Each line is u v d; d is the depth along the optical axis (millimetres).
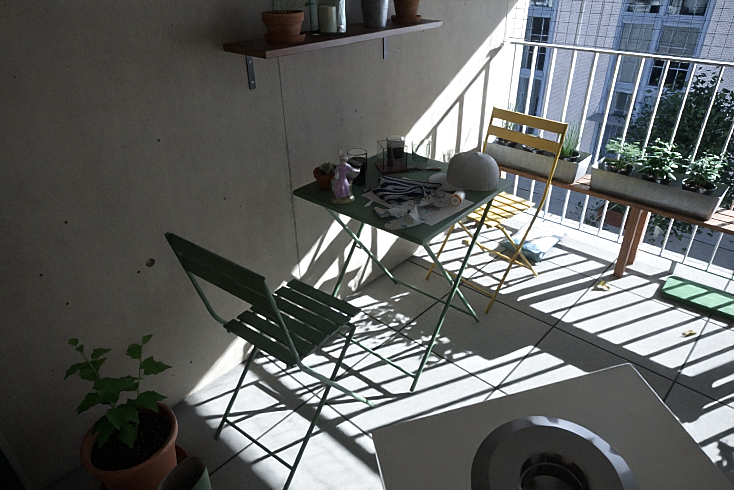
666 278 2580
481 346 2165
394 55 2153
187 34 1471
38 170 1306
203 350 1926
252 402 1918
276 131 1828
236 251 1881
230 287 1338
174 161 1575
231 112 1665
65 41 1253
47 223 1365
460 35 2452
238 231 1856
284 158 1899
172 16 1422
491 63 2746
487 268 2689
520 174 2748
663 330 2233
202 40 1510
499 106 2972
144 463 1421
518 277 2611
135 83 1410
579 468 481
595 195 2504
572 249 2842
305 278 2219
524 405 552
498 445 507
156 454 1446
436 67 2398
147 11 1369
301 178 1998
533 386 1963
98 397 1345
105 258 1518
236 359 2074
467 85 2646
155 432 1555
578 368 2042
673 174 2408
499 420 541
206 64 1545
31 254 1362
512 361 2083
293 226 2056
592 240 2925
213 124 1632
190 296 1796
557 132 2208
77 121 1334
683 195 2244
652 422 518
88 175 1401
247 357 2118
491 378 2003
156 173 1545
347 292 2485
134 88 1412
